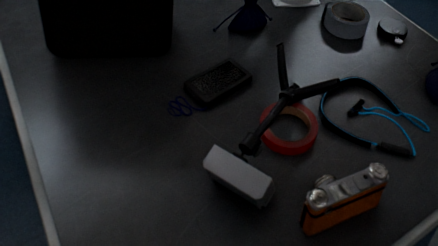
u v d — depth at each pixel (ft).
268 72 3.029
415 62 3.406
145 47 2.913
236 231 2.095
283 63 2.584
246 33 3.353
